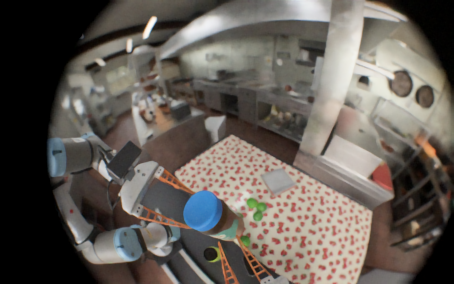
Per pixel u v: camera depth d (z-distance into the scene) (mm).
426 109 629
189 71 4143
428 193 540
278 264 376
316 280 294
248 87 2086
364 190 626
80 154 71
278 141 2312
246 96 2163
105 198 826
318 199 622
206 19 1356
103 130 2340
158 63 776
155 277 548
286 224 523
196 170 761
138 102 1711
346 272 286
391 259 520
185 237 440
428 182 624
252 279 326
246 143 992
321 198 625
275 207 596
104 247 68
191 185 671
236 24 1209
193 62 3664
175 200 584
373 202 600
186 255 362
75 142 62
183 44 2101
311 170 878
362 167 590
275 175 743
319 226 500
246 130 2566
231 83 2392
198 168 775
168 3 905
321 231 478
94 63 1301
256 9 927
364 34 473
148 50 616
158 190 613
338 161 699
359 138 630
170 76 4356
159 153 981
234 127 2652
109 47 1235
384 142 1377
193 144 1313
